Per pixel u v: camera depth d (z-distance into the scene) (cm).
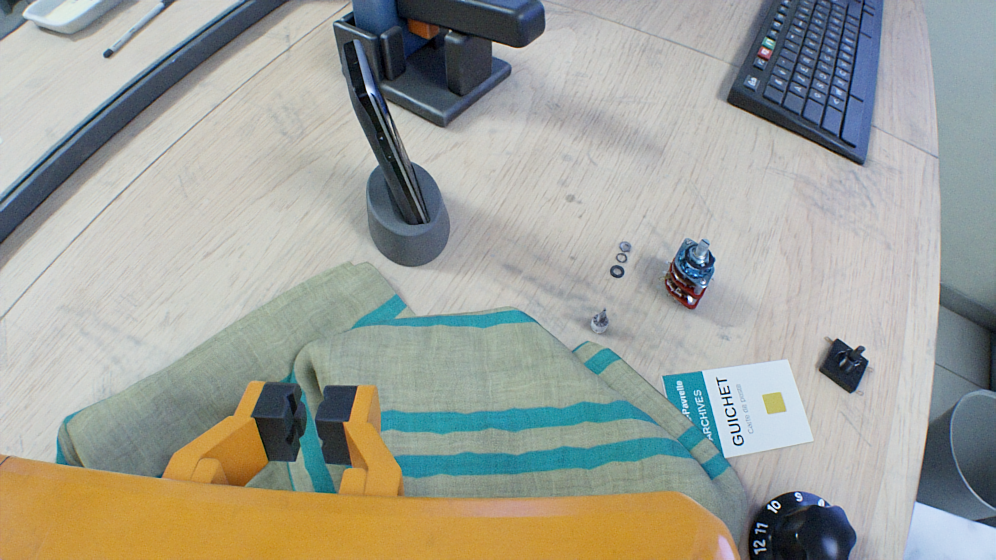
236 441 13.9
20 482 10.5
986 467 99.7
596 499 11.4
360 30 41.3
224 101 46.1
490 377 29.6
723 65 49.1
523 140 42.7
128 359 32.3
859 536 26.2
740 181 40.6
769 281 35.6
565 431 27.9
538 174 40.7
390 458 13.3
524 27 35.1
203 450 13.0
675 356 32.7
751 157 42.2
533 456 27.3
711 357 32.6
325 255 36.7
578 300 34.8
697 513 10.8
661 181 40.5
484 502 11.3
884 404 30.5
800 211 39.1
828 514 24.0
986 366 129.2
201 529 10.2
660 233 37.8
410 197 32.5
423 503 11.3
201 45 48.1
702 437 29.1
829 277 35.8
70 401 30.5
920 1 61.7
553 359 30.1
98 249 37.1
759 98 43.8
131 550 9.5
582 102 45.3
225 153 42.4
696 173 41.0
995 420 96.8
